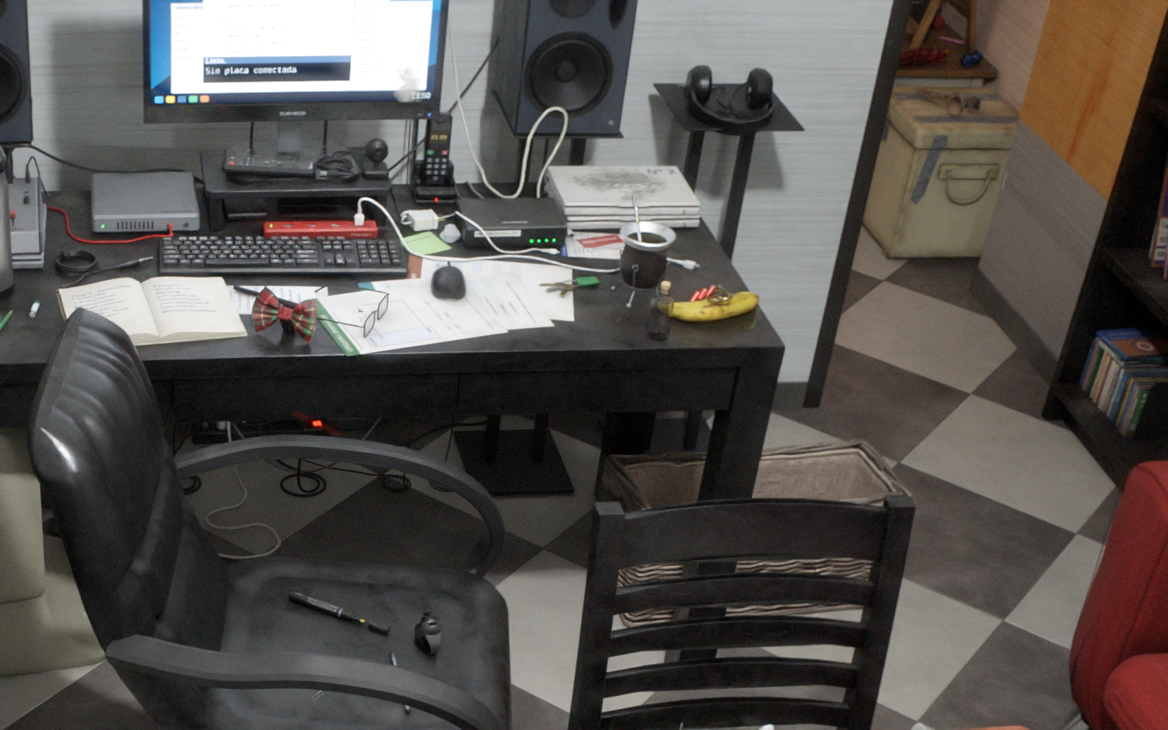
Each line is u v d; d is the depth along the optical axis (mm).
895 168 4998
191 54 3330
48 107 3850
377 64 3365
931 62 5179
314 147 3532
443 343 3127
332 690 2545
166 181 3539
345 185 3424
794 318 4284
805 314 4279
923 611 3803
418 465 2981
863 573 3750
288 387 3136
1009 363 4636
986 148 4855
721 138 3988
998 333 4761
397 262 3316
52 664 3613
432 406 3178
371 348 3108
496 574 3890
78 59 3789
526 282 3307
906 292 4933
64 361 2636
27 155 3914
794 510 2449
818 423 4387
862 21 3837
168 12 3278
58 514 2525
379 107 3414
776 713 2608
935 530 4037
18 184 3447
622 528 2434
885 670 3648
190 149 3930
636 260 3189
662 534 2451
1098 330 4263
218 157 3520
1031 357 4626
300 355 3091
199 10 3280
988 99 4992
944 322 4802
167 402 3139
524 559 3933
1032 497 4148
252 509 4073
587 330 3170
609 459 3739
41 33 3749
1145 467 3020
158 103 3385
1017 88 5071
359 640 2894
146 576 2673
